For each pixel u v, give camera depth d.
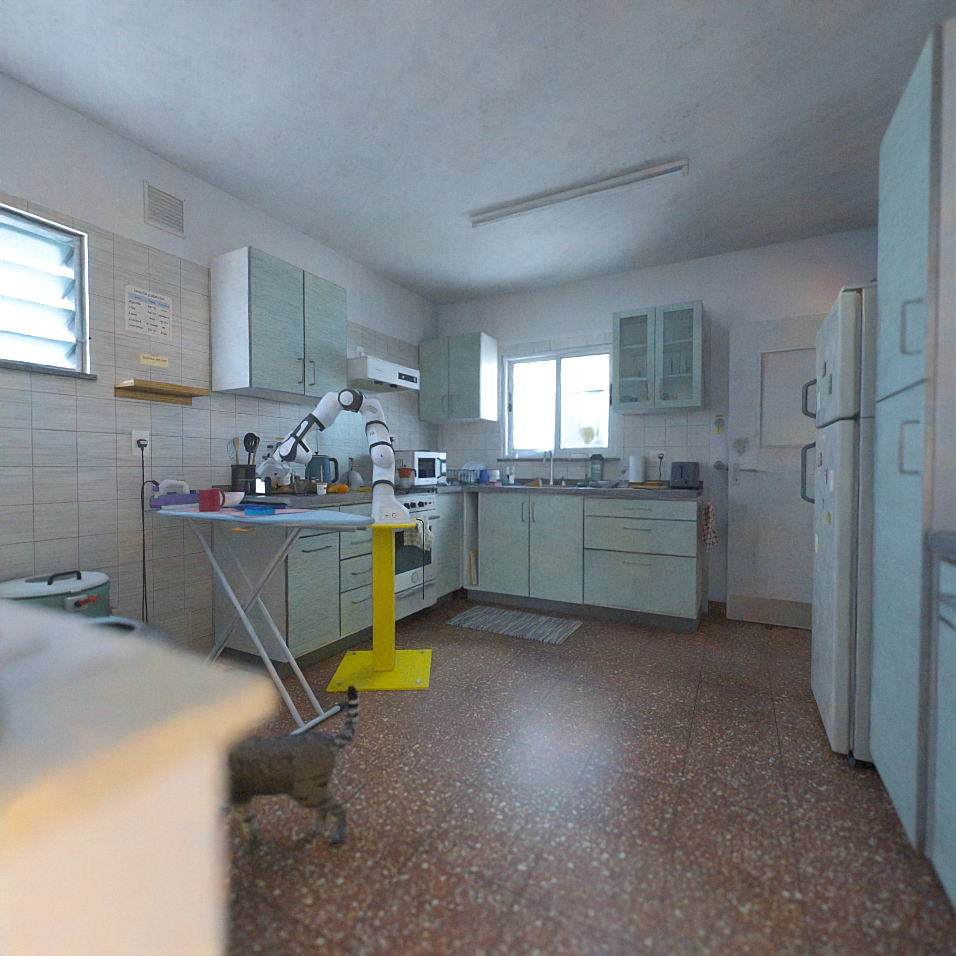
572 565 3.402
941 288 1.161
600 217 2.939
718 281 3.457
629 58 1.793
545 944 1.078
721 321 3.453
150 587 2.350
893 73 1.861
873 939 1.089
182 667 0.420
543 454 4.128
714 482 3.493
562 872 1.269
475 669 2.536
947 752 1.098
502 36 1.702
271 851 1.337
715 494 3.492
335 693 2.267
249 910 1.160
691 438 3.559
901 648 1.327
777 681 2.397
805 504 3.133
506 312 4.234
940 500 1.169
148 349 2.331
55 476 2.018
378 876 1.256
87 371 2.127
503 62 1.811
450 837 1.388
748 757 1.771
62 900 0.273
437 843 1.366
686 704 2.164
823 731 1.945
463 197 2.721
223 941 1.084
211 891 0.351
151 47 1.747
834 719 1.721
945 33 1.149
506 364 4.286
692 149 2.308
